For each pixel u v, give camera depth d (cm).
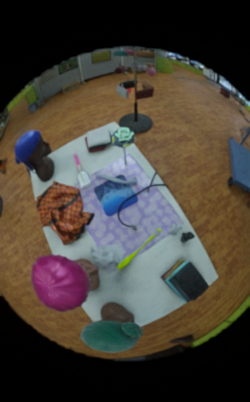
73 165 86.1
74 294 31.8
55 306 29.6
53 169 84.1
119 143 60.9
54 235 73.0
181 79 283.7
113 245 71.0
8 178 182.0
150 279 65.4
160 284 64.3
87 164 85.8
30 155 59.3
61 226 69.1
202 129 199.1
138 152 87.4
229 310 108.1
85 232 73.4
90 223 74.7
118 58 217.2
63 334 104.9
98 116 210.1
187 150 183.6
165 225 73.5
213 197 161.9
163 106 217.4
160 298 61.8
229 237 145.6
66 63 149.2
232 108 245.8
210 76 329.1
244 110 266.6
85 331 29.7
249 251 136.2
